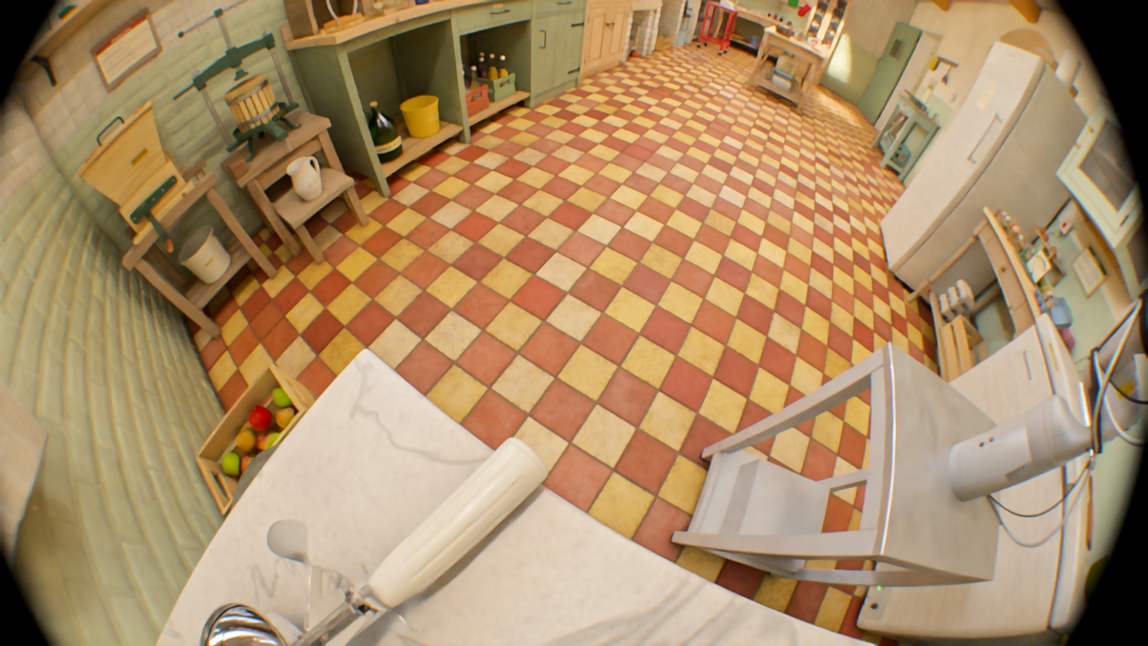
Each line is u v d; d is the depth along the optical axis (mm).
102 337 387
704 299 1298
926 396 311
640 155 1829
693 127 2129
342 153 1471
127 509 224
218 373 1000
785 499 676
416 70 1540
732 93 2752
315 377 1040
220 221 1179
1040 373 318
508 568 128
